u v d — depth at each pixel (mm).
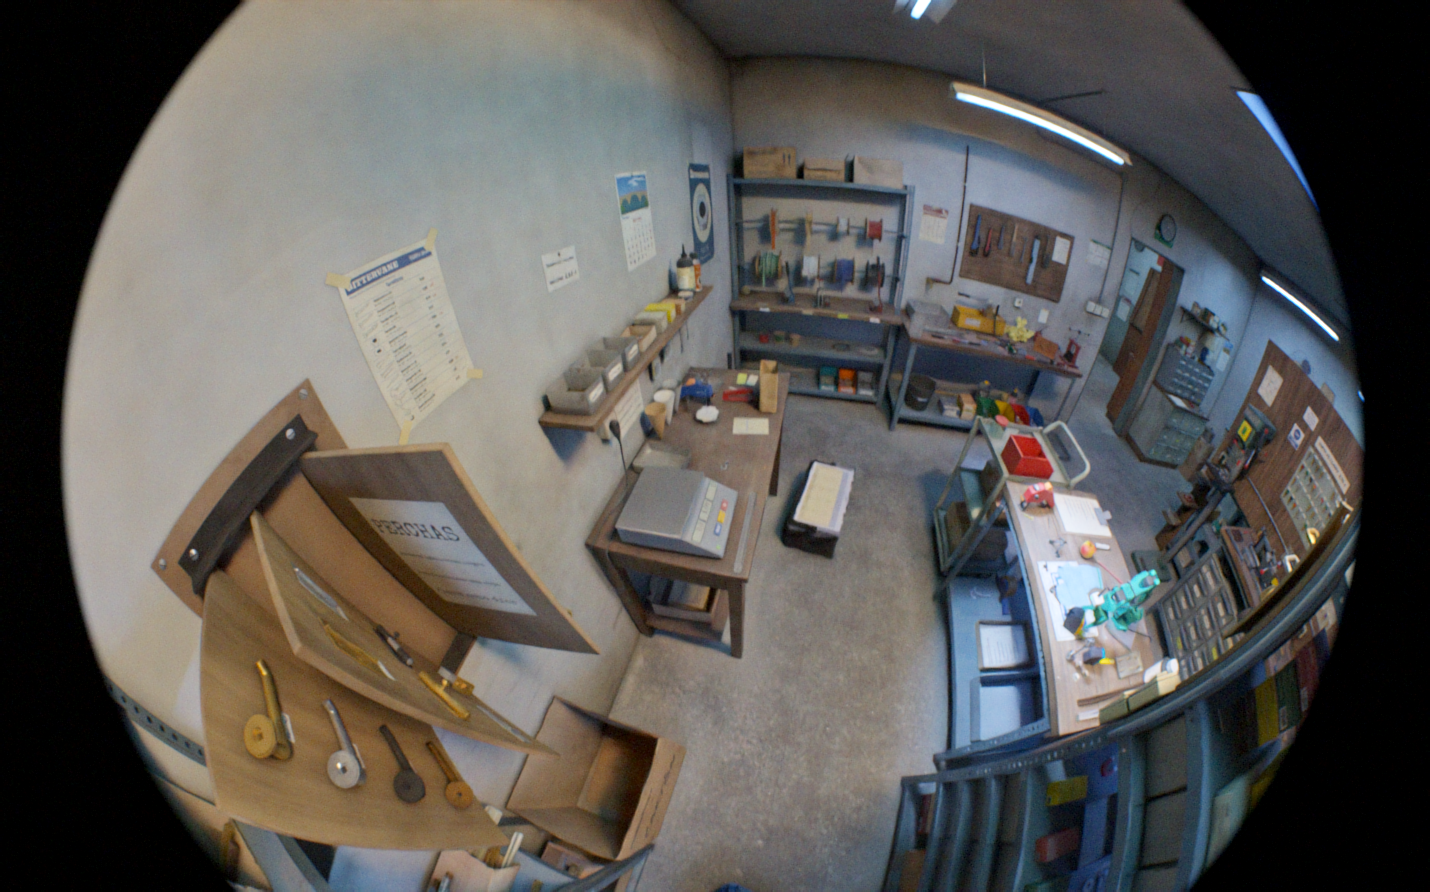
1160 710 182
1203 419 1595
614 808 1068
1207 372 1424
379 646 318
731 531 1187
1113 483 2133
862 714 1359
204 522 149
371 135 273
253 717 90
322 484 329
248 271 177
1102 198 1402
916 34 942
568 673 1107
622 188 1049
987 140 1602
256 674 141
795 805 1072
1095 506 1026
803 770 1196
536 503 924
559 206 793
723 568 1084
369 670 211
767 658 1637
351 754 185
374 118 259
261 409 246
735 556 1114
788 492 2464
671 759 1057
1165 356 1803
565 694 1084
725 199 2250
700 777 1206
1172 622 940
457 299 581
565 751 1030
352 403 405
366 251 363
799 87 1796
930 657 1511
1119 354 3562
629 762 1244
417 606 541
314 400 333
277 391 270
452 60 319
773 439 1522
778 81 1796
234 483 204
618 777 1185
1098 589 776
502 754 730
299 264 256
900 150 1919
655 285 1453
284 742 111
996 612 1421
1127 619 618
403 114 305
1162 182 911
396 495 330
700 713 1444
